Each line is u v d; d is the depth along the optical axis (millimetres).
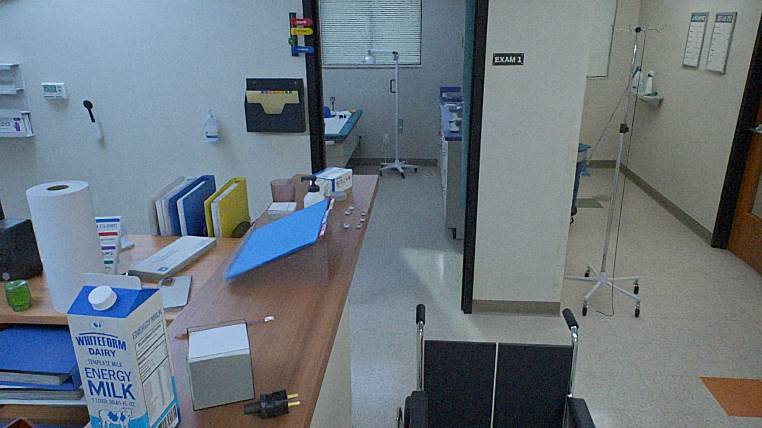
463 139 4304
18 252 1388
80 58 3236
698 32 4899
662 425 2637
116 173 3468
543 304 3555
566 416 1792
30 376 1174
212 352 866
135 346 721
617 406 2762
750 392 2864
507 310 3590
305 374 955
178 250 1546
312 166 3343
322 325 1104
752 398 2820
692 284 3979
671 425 2638
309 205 1610
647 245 4641
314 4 3067
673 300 3762
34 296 1345
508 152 3236
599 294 3847
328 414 1842
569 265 4288
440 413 1826
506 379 1761
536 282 3509
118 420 758
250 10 3071
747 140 4246
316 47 3145
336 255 1423
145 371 747
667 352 3194
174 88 3255
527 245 3427
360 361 3128
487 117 3175
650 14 5986
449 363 1757
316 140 3285
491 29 3010
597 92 6624
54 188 1238
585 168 6673
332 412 1924
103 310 708
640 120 6186
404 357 3161
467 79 4108
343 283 1275
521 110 3147
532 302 3556
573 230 4971
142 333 735
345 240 1517
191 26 3125
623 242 4705
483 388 1779
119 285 730
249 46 3139
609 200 5747
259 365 981
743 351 3203
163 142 3375
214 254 1567
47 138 3423
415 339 3333
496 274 3511
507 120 3172
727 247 4546
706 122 4747
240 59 3168
